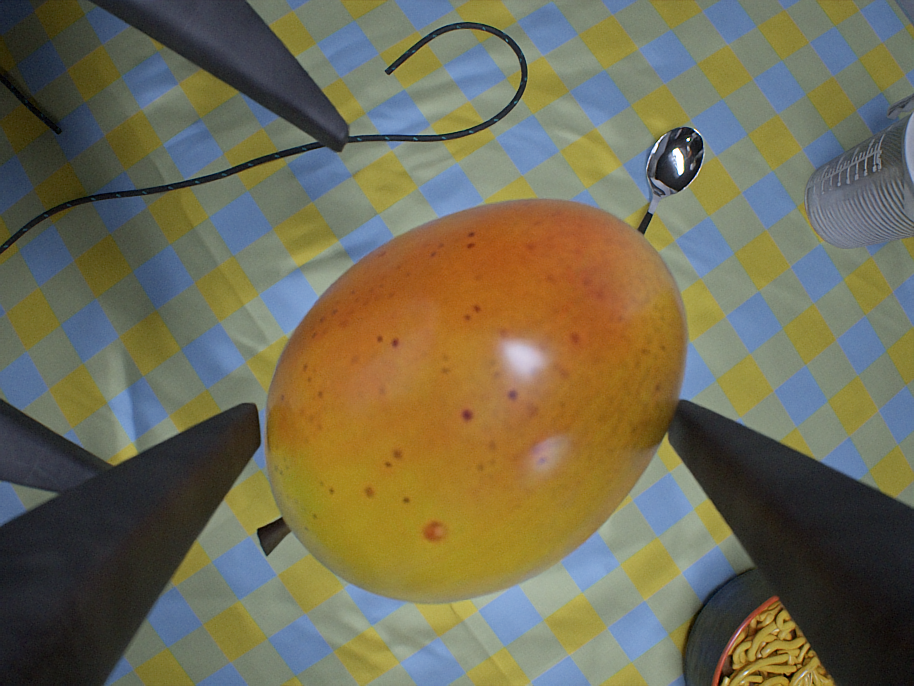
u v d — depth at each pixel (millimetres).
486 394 107
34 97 475
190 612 462
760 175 507
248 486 470
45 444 122
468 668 473
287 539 470
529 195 495
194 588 464
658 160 497
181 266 476
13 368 463
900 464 502
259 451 472
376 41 494
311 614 468
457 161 493
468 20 499
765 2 517
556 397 106
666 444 491
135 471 100
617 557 484
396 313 117
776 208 507
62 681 62
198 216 479
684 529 488
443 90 495
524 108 498
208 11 132
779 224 506
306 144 482
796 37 517
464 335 109
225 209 480
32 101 475
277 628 466
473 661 473
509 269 114
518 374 107
